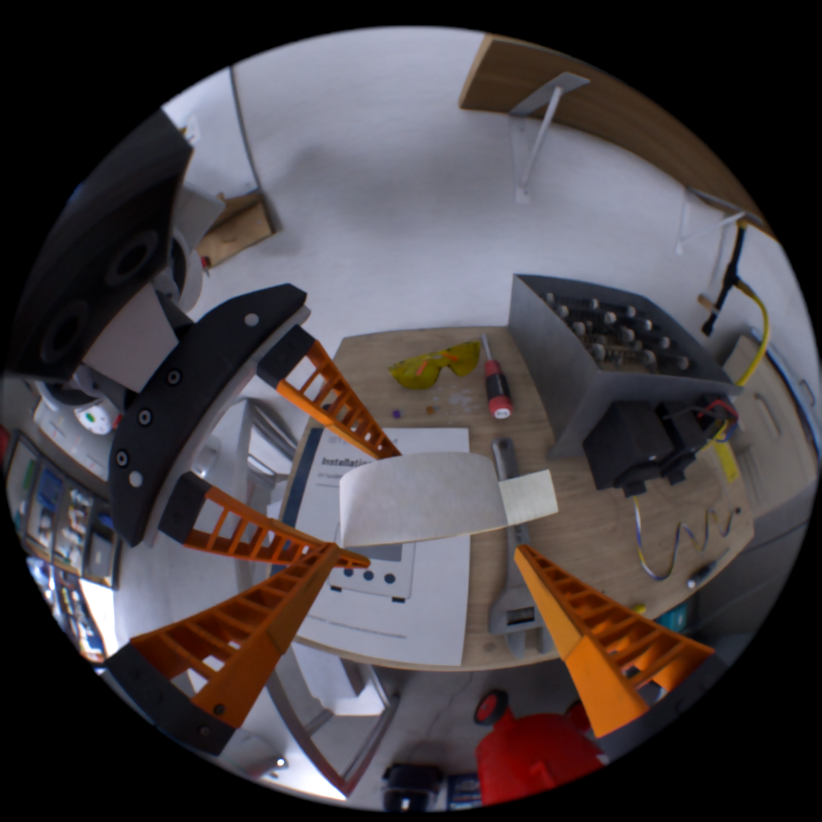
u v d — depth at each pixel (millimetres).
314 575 60
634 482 146
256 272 326
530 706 327
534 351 296
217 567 323
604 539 174
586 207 189
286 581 54
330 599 179
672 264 193
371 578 192
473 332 415
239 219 217
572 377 200
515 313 353
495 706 317
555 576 57
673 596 93
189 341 56
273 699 141
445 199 234
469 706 401
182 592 268
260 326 73
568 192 179
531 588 58
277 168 164
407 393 339
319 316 424
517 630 131
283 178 183
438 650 139
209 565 324
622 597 126
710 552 94
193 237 55
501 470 238
